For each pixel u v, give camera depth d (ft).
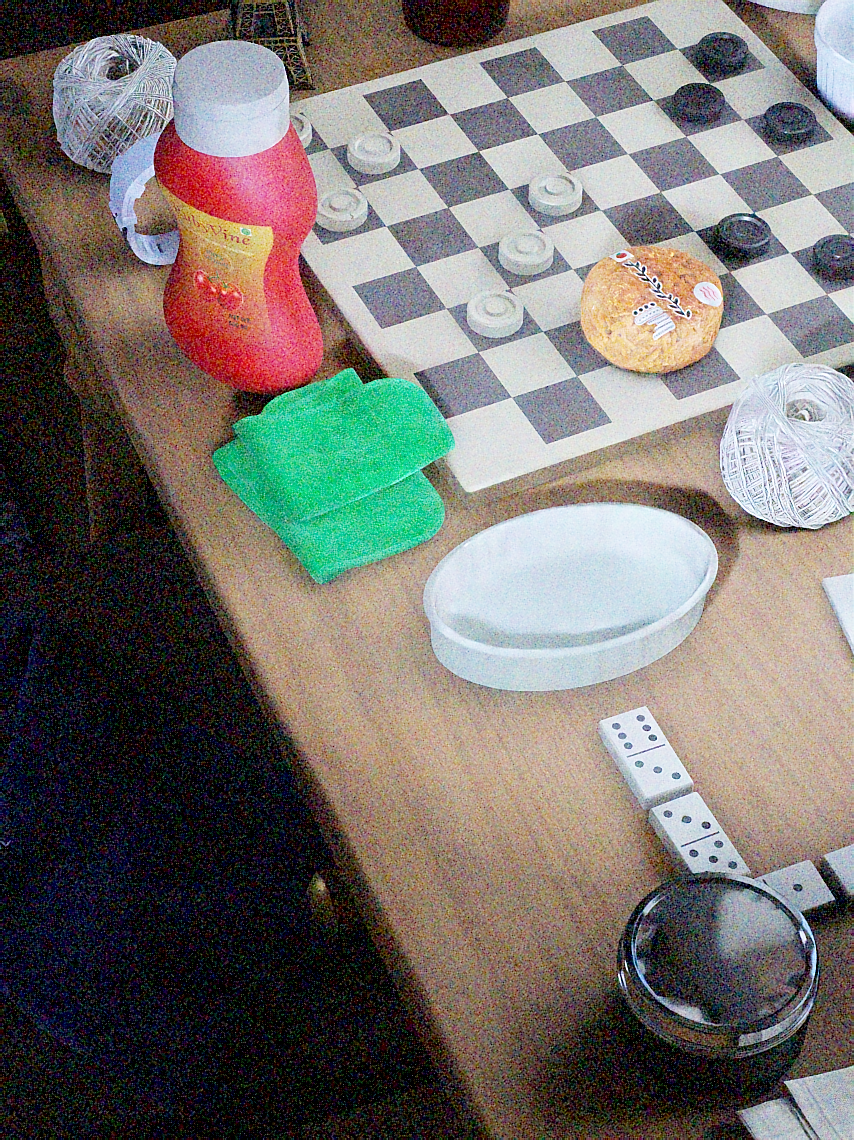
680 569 3.833
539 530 3.825
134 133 4.431
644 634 3.646
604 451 3.998
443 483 3.990
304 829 4.649
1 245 8.148
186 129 3.747
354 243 4.324
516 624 3.762
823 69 4.625
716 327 4.096
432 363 4.116
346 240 4.329
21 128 4.612
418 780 3.579
